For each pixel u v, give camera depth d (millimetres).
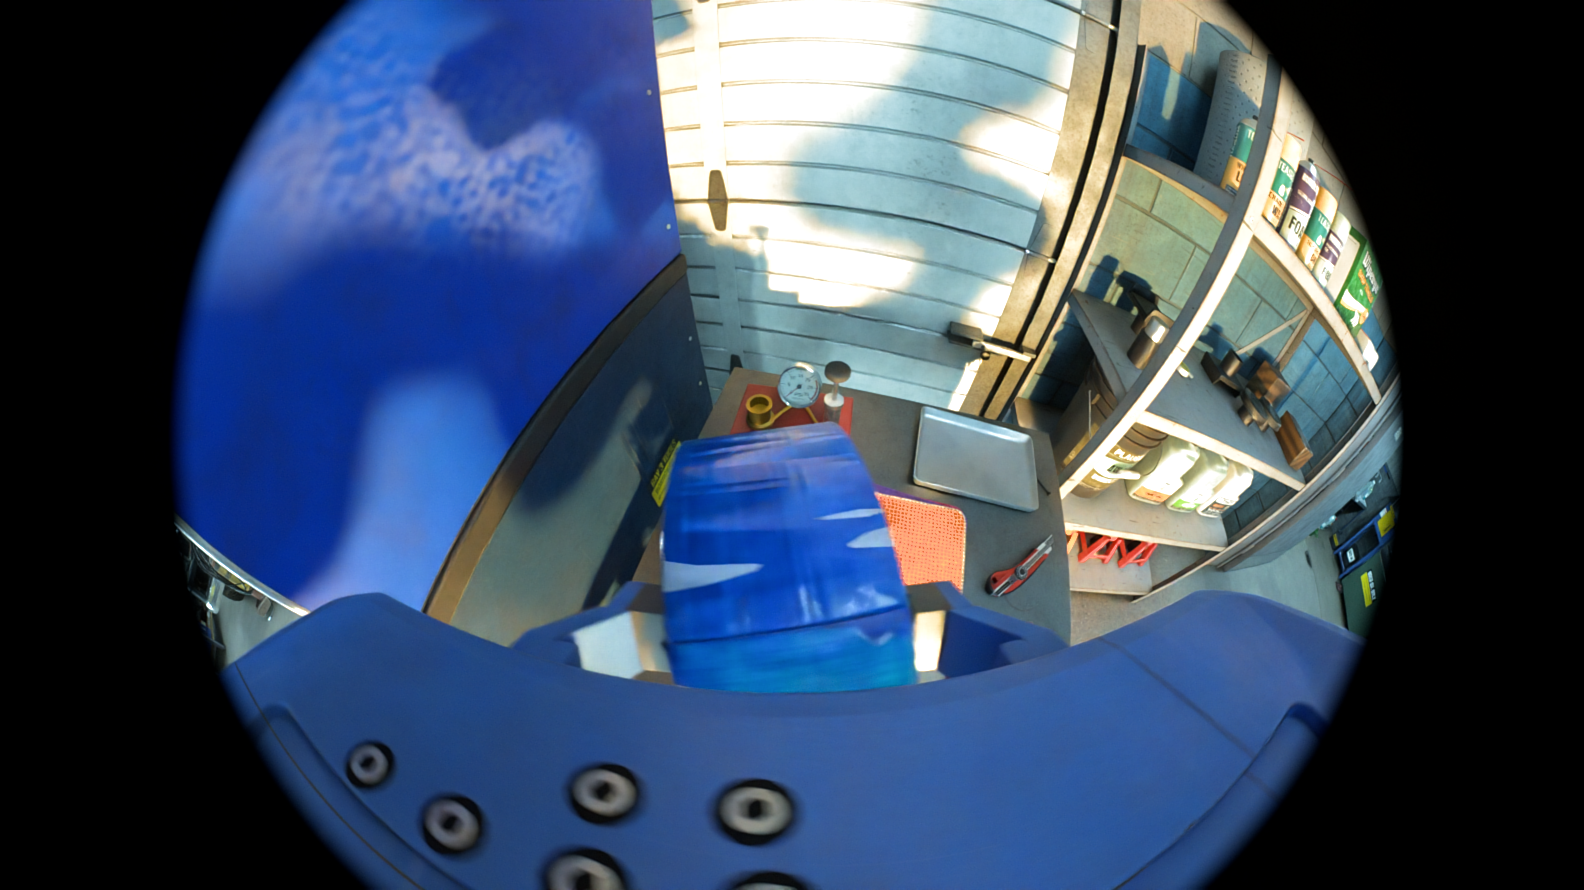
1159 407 483
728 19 434
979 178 606
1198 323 313
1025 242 676
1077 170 492
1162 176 406
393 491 181
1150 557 1257
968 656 66
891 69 475
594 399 449
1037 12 258
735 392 723
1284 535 668
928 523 540
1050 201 575
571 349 384
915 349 1022
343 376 125
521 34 133
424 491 214
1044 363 962
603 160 324
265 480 62
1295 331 350
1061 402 1044
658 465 667
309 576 92
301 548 88
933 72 455
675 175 773
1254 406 413
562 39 175
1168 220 477
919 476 598
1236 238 189
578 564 462
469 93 132
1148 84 263
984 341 913
